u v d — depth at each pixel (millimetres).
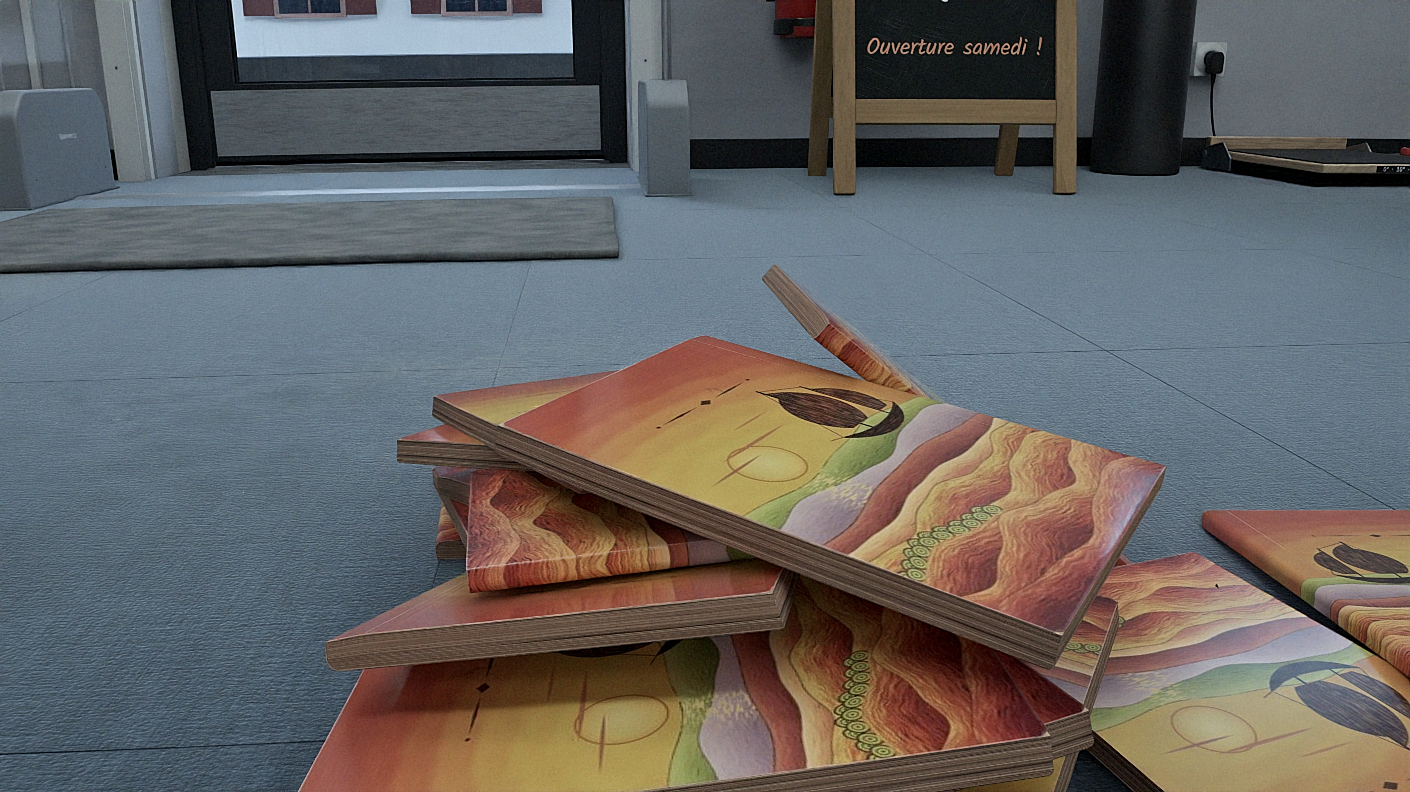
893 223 1657
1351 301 1095
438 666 345
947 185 2212
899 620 337
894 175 2426
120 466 642
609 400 394
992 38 2015
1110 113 2435
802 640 332
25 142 1907
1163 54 2351
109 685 409
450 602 344
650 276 1233
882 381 431
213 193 2113
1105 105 2446
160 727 383
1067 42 2012
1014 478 356
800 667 316
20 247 1447
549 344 927
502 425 369
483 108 2732
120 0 2313
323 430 706
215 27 2615
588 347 917
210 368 857
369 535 545
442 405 521
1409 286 1174
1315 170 2207
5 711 391
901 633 328
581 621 298
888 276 1228
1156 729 348
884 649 320
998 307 1066
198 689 407
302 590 487
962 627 288
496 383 812
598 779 271
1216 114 2685
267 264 1310
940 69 2017
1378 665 384
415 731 306
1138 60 2366
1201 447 667
